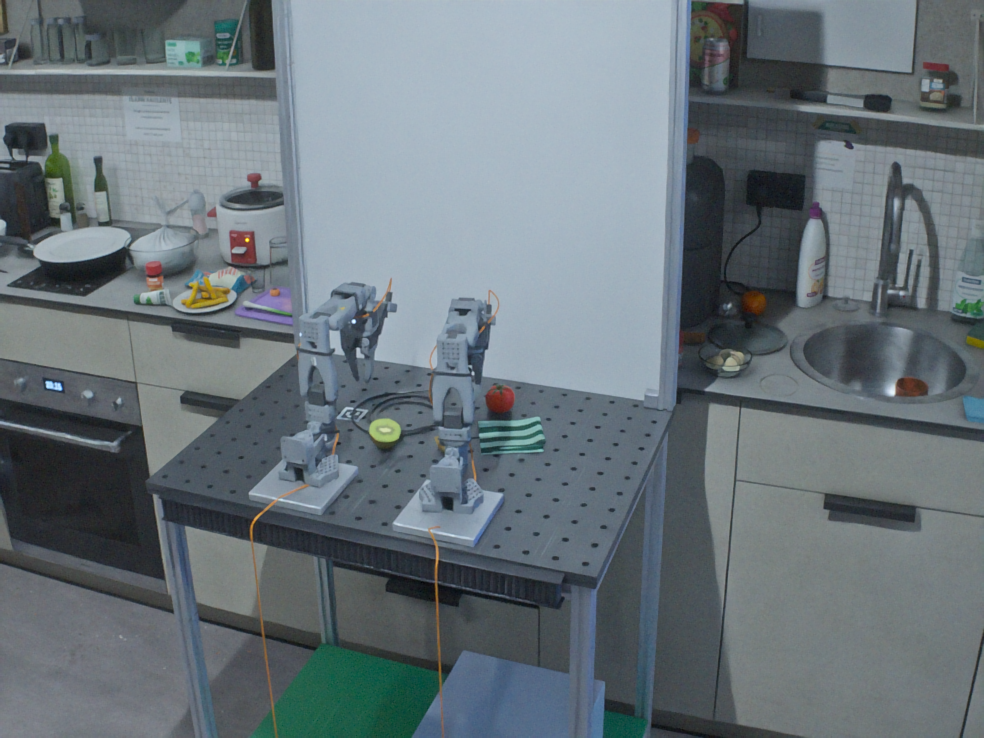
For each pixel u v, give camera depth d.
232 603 3.080
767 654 2.576
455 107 2.217
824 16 2.597
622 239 2.194
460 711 2.313
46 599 3.314
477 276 2.329
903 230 2.721
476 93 2.192
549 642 2.767
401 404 2.293
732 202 2.844
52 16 3.330
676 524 2.537
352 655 2.730
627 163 2.138
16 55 3.361
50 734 2.785
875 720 2.542
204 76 3.219
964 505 2.293
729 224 2.867
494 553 1.819
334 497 1.963
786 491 2.420
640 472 2.042
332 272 2.445
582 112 2.133
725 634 2.594
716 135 2.800
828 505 2.367
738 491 2.458
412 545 1.847
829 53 2.624
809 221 2.727
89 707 2.887
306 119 2.339
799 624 2.521
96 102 3.374
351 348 2.134
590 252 2.226
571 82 2.120
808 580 2.476
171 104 3.285
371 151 2.313
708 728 2.782
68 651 3.095
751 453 2.417
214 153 3.296
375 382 2.385
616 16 2.047
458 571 1.808
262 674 3.031
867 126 2.666
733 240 2.878
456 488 1.874
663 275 2.159
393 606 2.889
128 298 2.891
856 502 2.357
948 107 2.567
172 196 3.399
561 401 2.297
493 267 2.310
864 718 2.550
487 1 2.120
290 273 2.447
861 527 2.390
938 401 2.311
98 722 2.836
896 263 2.756
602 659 2.733
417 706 2.565
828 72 2.659
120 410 2.974
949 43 2.536
